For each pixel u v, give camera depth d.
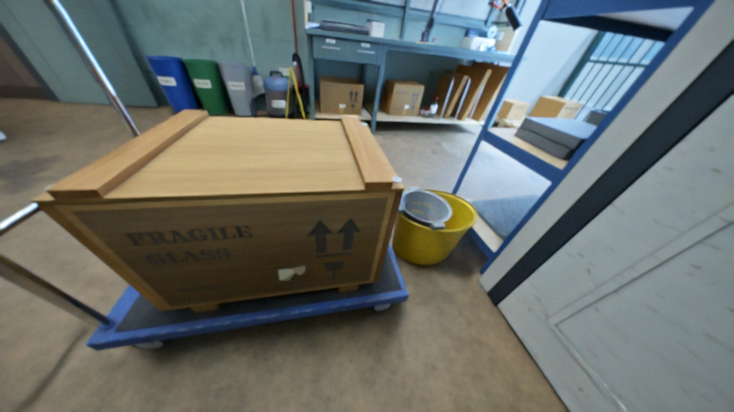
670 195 0.407
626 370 0.476
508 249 0.764
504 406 0.594
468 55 1.944
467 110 2.374
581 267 0.551
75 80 2.007
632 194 0.456
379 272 0.613
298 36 2.203
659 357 0.429
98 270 0.789
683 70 0.387
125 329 0.515
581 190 0.545
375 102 2.045
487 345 0.715
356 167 0.469
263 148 0.499
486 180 1.678
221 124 0.593
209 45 2.112
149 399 0.536
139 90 2.134
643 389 0.452
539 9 0.663
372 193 0.413
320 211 0.416
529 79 3.004
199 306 0.544
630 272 0.462
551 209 0.617
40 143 1.460
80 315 0.458
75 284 0.741
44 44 1.825
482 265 0.989
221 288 0.513
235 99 2.212
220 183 0.372
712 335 0.369
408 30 2.356
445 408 0.578
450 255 1.018
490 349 0.707
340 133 0.630
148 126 1.862
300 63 2.016
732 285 0.349
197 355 0.617
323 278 0.575
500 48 2.305
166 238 0.385
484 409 0.585
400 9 2.226
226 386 0.570
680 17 0.620
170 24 1.967
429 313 0.783
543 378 0.656
